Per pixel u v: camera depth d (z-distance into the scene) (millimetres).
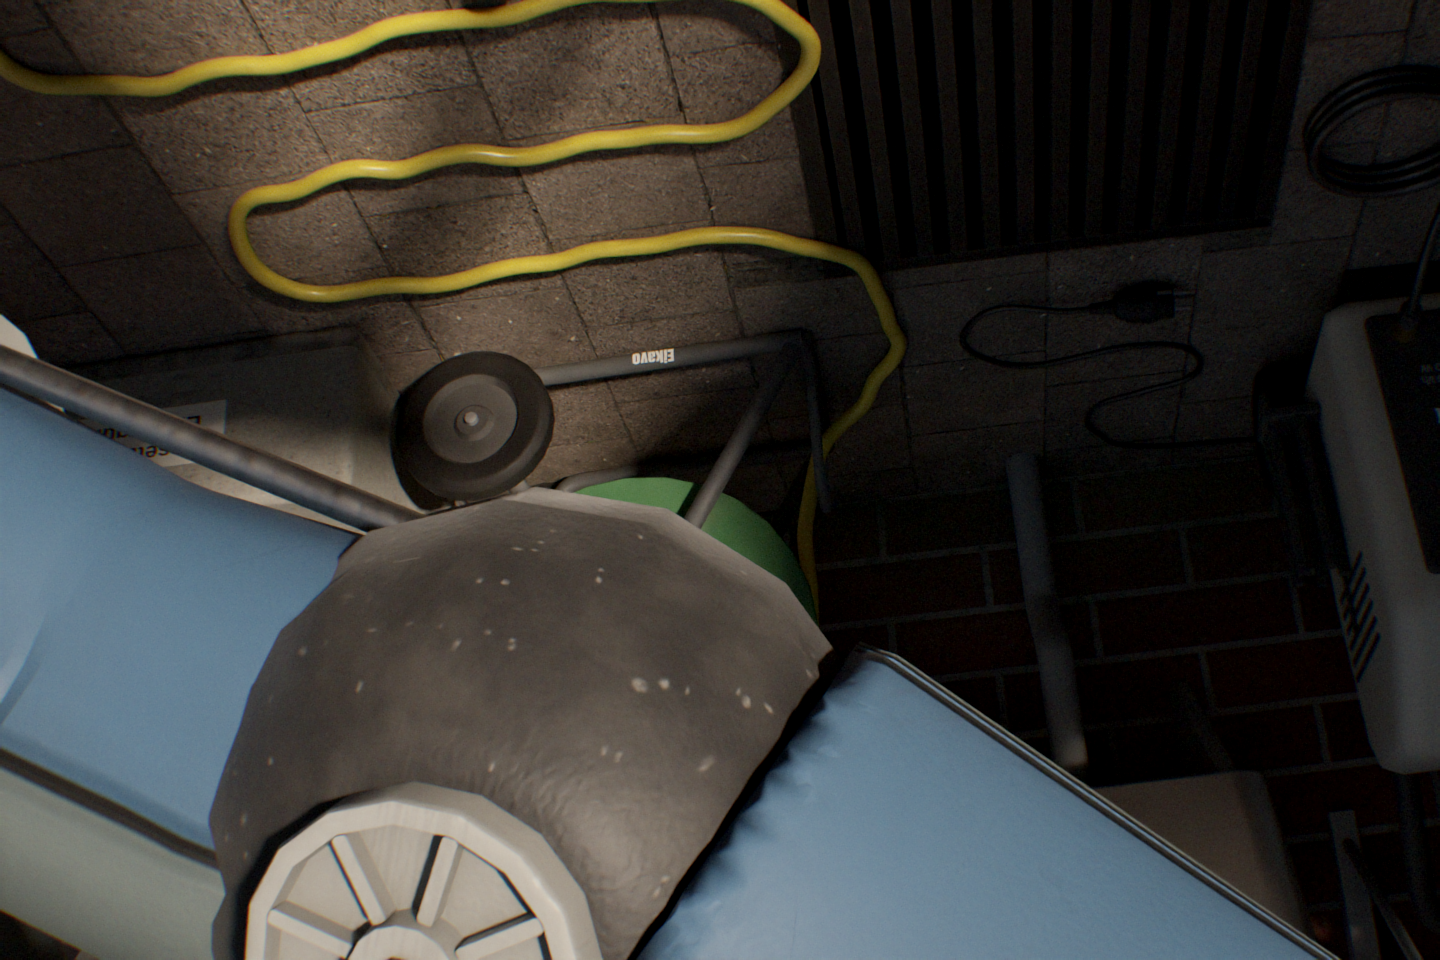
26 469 96
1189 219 1757
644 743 82
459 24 1420
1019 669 2154
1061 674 1944
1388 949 1942
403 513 97
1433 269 1838
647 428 2080
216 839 86
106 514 95
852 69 1709
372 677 83
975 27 1485
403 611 86
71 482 96
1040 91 1753
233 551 94
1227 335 1966
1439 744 1690
